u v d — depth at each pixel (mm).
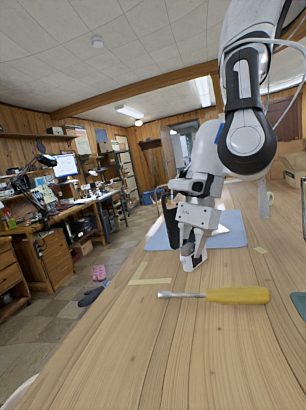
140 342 311
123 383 258
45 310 1885
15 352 1524
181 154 6806
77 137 3828
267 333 283
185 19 1756
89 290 2105
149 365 271
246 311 329
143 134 6418
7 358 1509
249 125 343
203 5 1697
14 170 2384
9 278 1844
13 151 2692
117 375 268
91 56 1979
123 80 2766
